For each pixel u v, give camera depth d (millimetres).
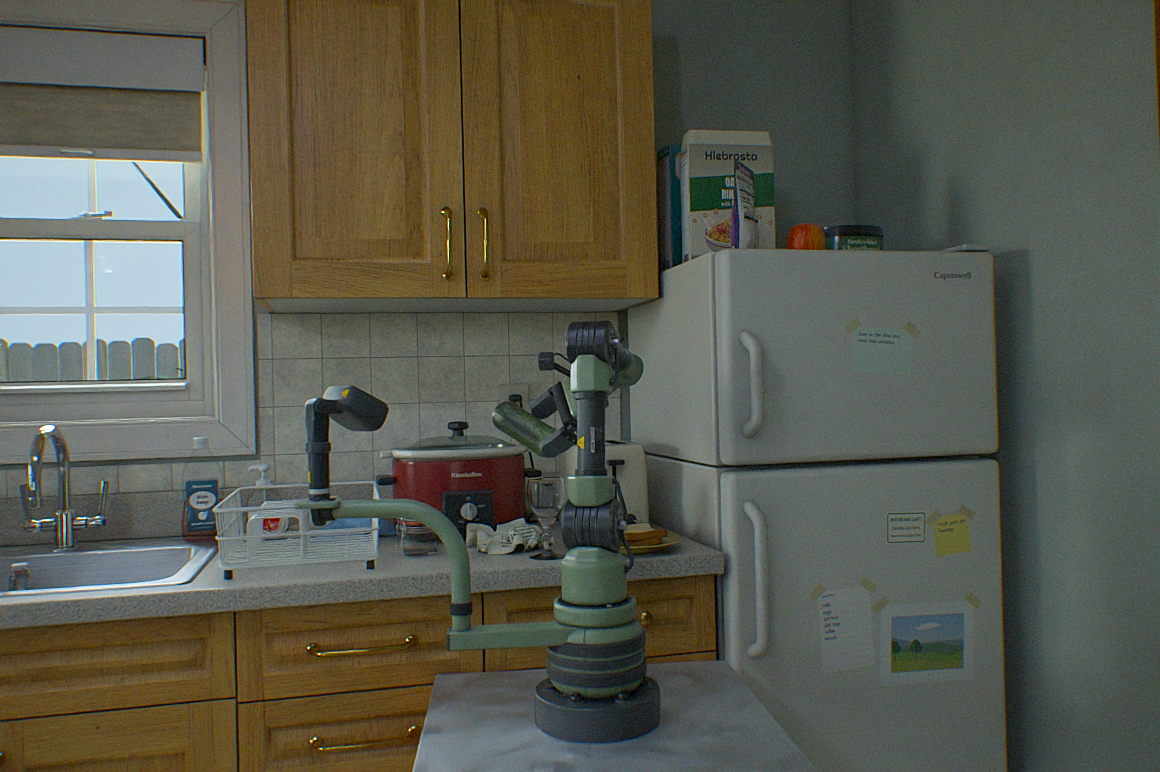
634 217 1917
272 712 1469
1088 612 1663
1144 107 1520
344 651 1455
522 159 1863
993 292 1757
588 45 1898
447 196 1825
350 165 1782
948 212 2026
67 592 1418
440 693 1415
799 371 1656
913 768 1704
